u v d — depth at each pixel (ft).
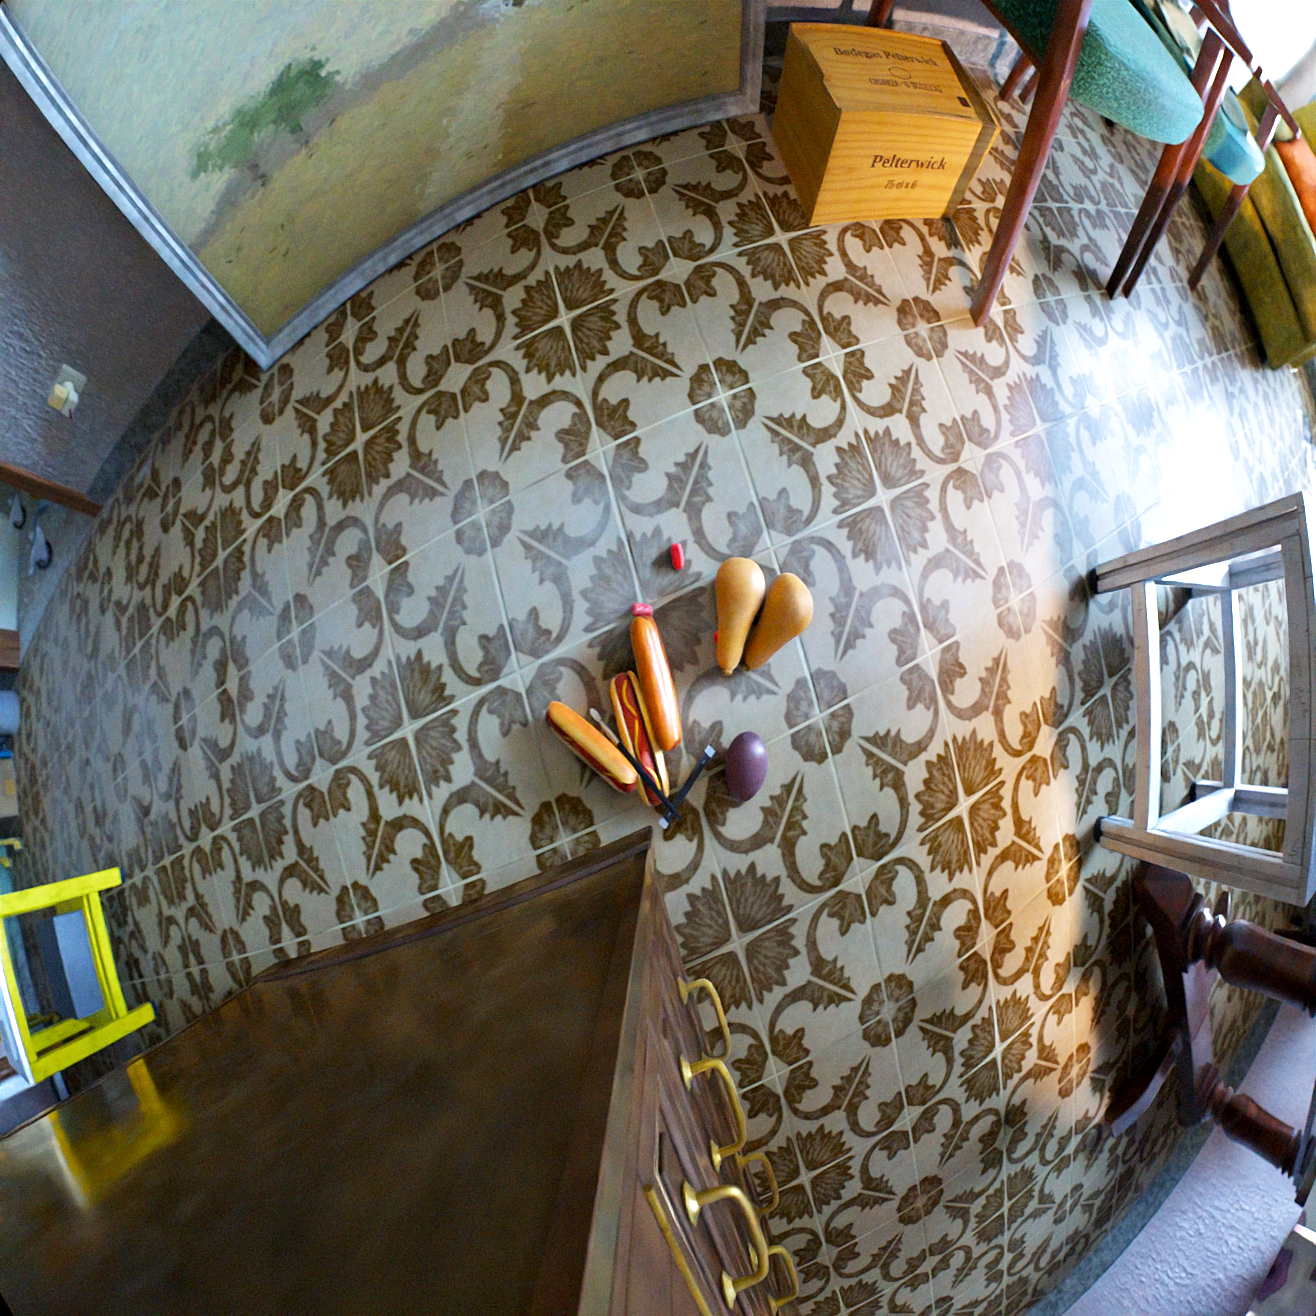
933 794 2.177
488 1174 0.531
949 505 2.260
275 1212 0.423
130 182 0.920
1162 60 0.817
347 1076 0.870
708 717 2.216
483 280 2.370
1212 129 0.946
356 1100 0.765
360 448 2.324
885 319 2.326
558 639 2.246
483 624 2.255
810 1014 2.122
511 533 2.278
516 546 2.274
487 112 1.948
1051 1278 1.871
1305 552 0.705
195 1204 0.374
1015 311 2.332
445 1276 0.359
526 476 2.294
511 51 1.717
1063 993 2.080
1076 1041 2.051
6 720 2.180
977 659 2.212
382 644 2.257
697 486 2.279
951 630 2.223
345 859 2.194
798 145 2.155
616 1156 0.559
